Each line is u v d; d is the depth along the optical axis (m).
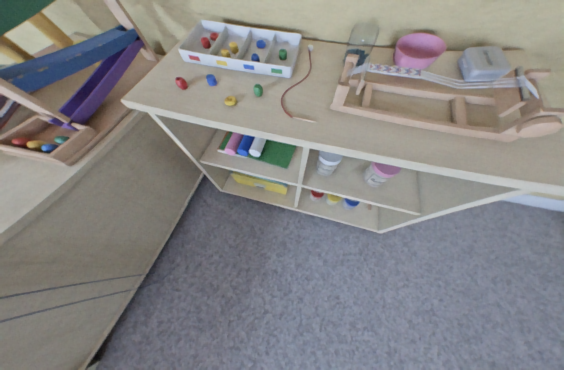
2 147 0.463
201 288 0.792
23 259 0.456
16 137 0.490
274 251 0.856
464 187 0.473
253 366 0.687
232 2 0.532
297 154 0.703
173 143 0.741
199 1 0.556
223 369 0.686
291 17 0.520
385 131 0.376
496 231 0.910
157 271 0.825
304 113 0.402
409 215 0.648
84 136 0.494
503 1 0.434
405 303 0.771
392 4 0.456
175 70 0.470
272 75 0.462
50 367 0.585
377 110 0.382
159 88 0.438
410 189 0.632
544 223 0.933
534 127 0.308
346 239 0.881
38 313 0.513
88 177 0.506
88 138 0.502
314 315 0.748
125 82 0.617
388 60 0.487
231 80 0.455
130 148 0.584
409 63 0.425
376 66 0.357
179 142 0.575
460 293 0.794
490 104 0.399
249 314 0.749
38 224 0.455
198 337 0.723
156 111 0.415
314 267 0.825
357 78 0.432
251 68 0.457
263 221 0.922
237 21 0.566
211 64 0.474
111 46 0.546
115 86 0.607
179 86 0.426
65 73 0.479
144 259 0.752
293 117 0.392
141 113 0.585
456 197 0.486
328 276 0.809
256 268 0.823
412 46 0.470
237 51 0.499
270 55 0.492
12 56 0.611
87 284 0.586
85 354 0.661
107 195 0.558
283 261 0.836
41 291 0.501
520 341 0.743
